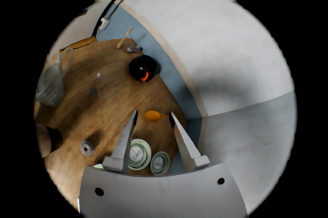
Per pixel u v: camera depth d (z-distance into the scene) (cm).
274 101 14.0
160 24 22.0
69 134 9.4
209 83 33.1
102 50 18.2
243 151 17.8
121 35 29.6
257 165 9.9
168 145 34.3
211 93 35.7
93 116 15.8
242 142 20.5
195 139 37.6
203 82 34.2
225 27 12.7
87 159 11.6
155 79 37.4
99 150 15.0
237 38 13.3
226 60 22.8
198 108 44.0
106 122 18.4
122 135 8.3
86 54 13.3
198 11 12.0
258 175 7.0
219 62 25.0
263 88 18.1
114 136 19.2
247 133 21.0
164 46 29.2
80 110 13.1
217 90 33.3
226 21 10.1
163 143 32.4
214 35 18.1
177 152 37.5
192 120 50.7
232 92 29.8
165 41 27.4
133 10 15.6
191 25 18.7
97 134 15.7
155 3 12.2
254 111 23.7
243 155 16.8
